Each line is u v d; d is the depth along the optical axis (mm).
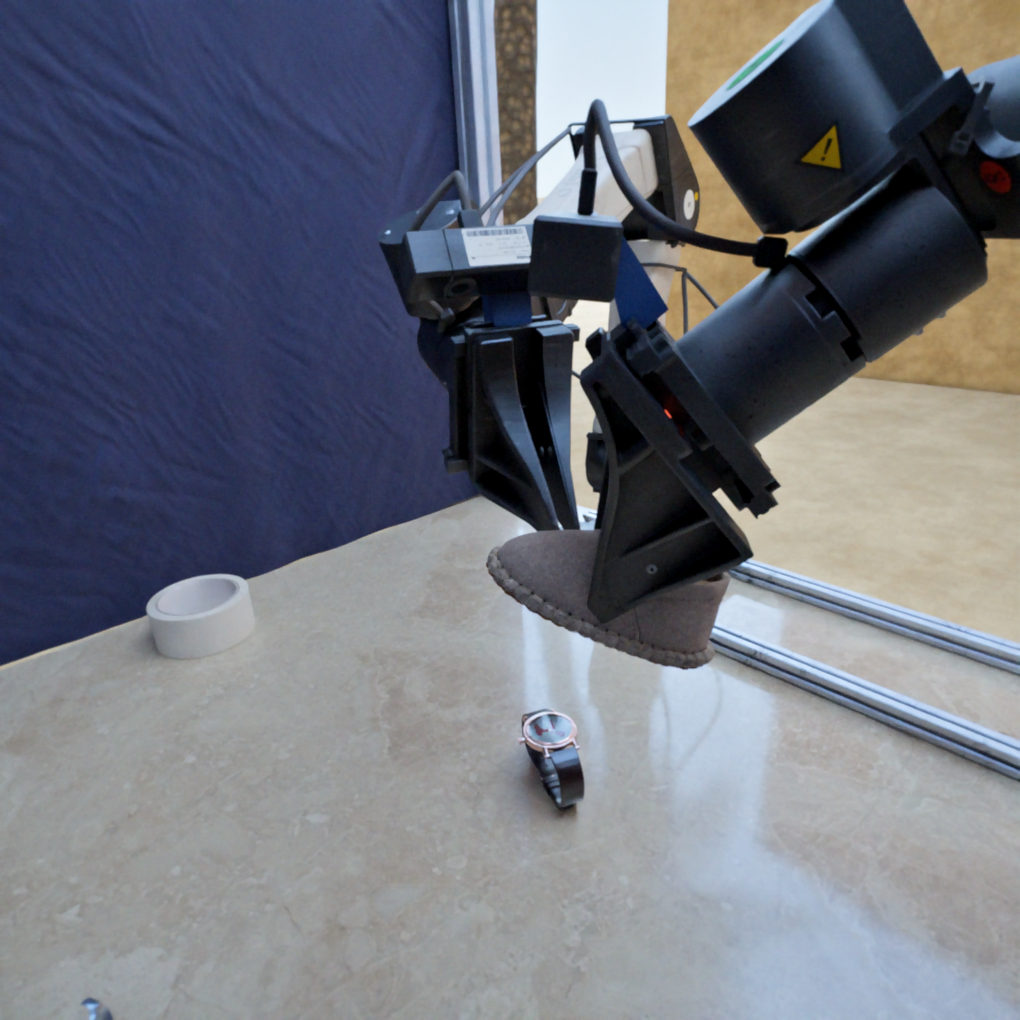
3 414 670
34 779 565
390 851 481
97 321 705
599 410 270
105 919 443
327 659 704
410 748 576
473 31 862
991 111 259
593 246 235
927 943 402
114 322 717
